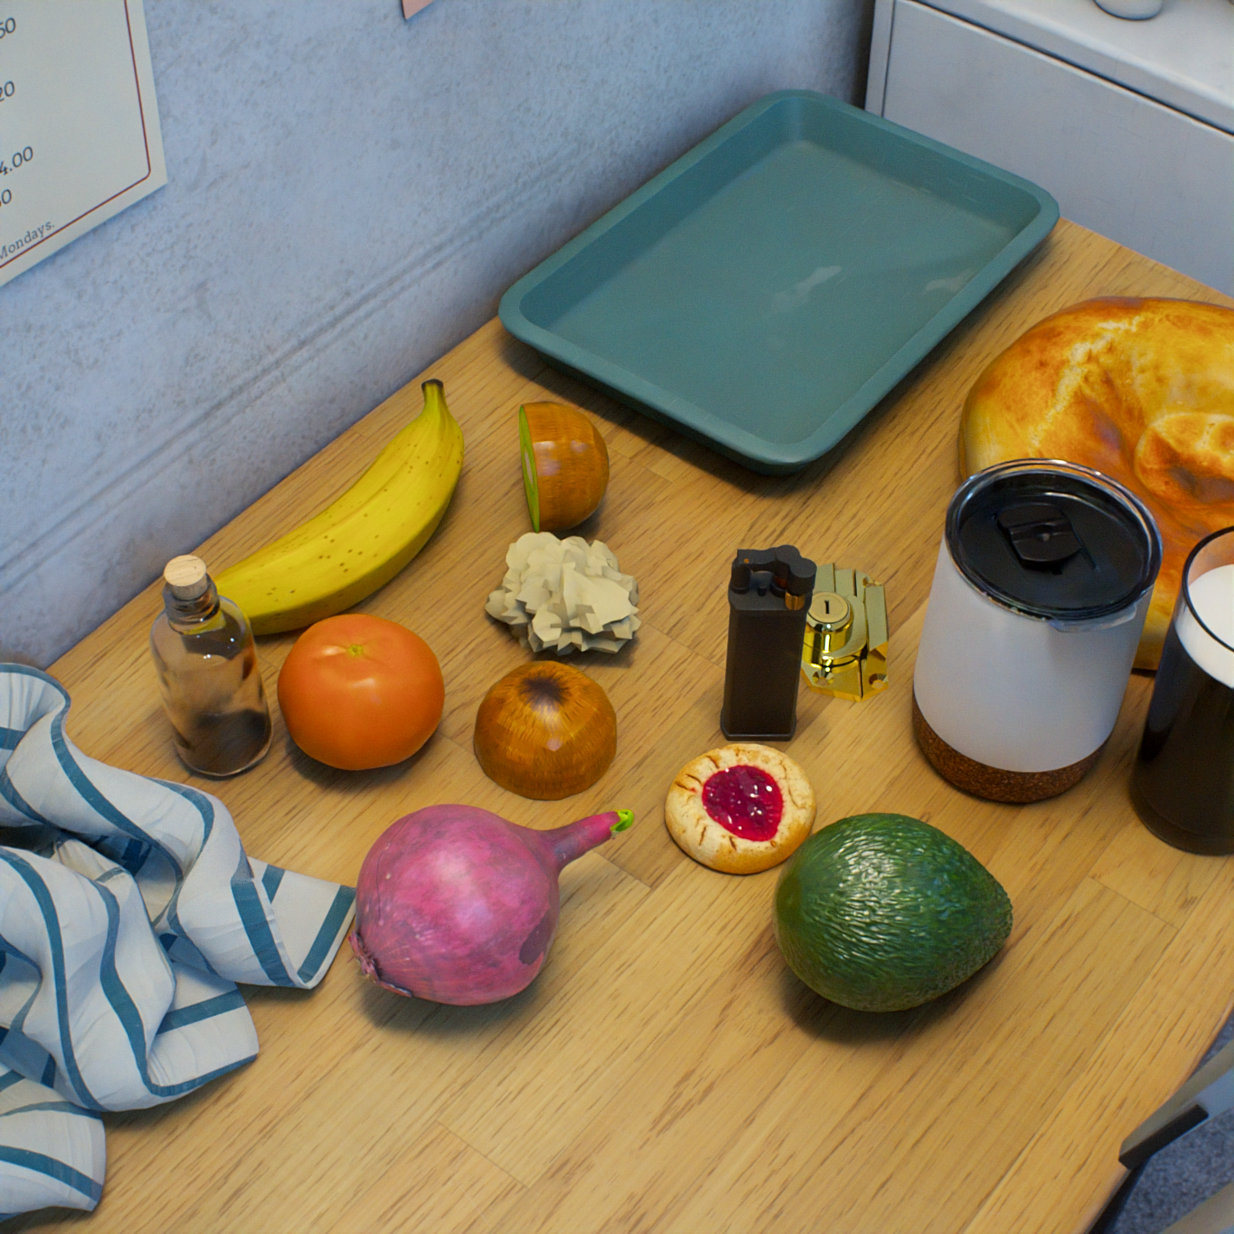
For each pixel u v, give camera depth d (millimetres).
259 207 756
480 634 797
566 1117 653
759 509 848
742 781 733
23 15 603
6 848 633
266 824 732
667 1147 646
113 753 752
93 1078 624
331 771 749
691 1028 677
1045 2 1006
